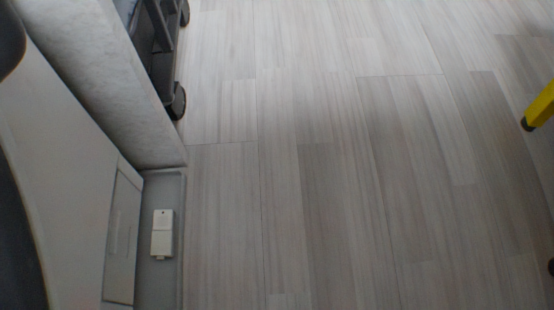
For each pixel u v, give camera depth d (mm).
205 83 649
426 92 617
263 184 539
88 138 348
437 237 479
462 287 437
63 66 329
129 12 551
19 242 174
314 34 705
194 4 779
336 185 533
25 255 177
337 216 507
